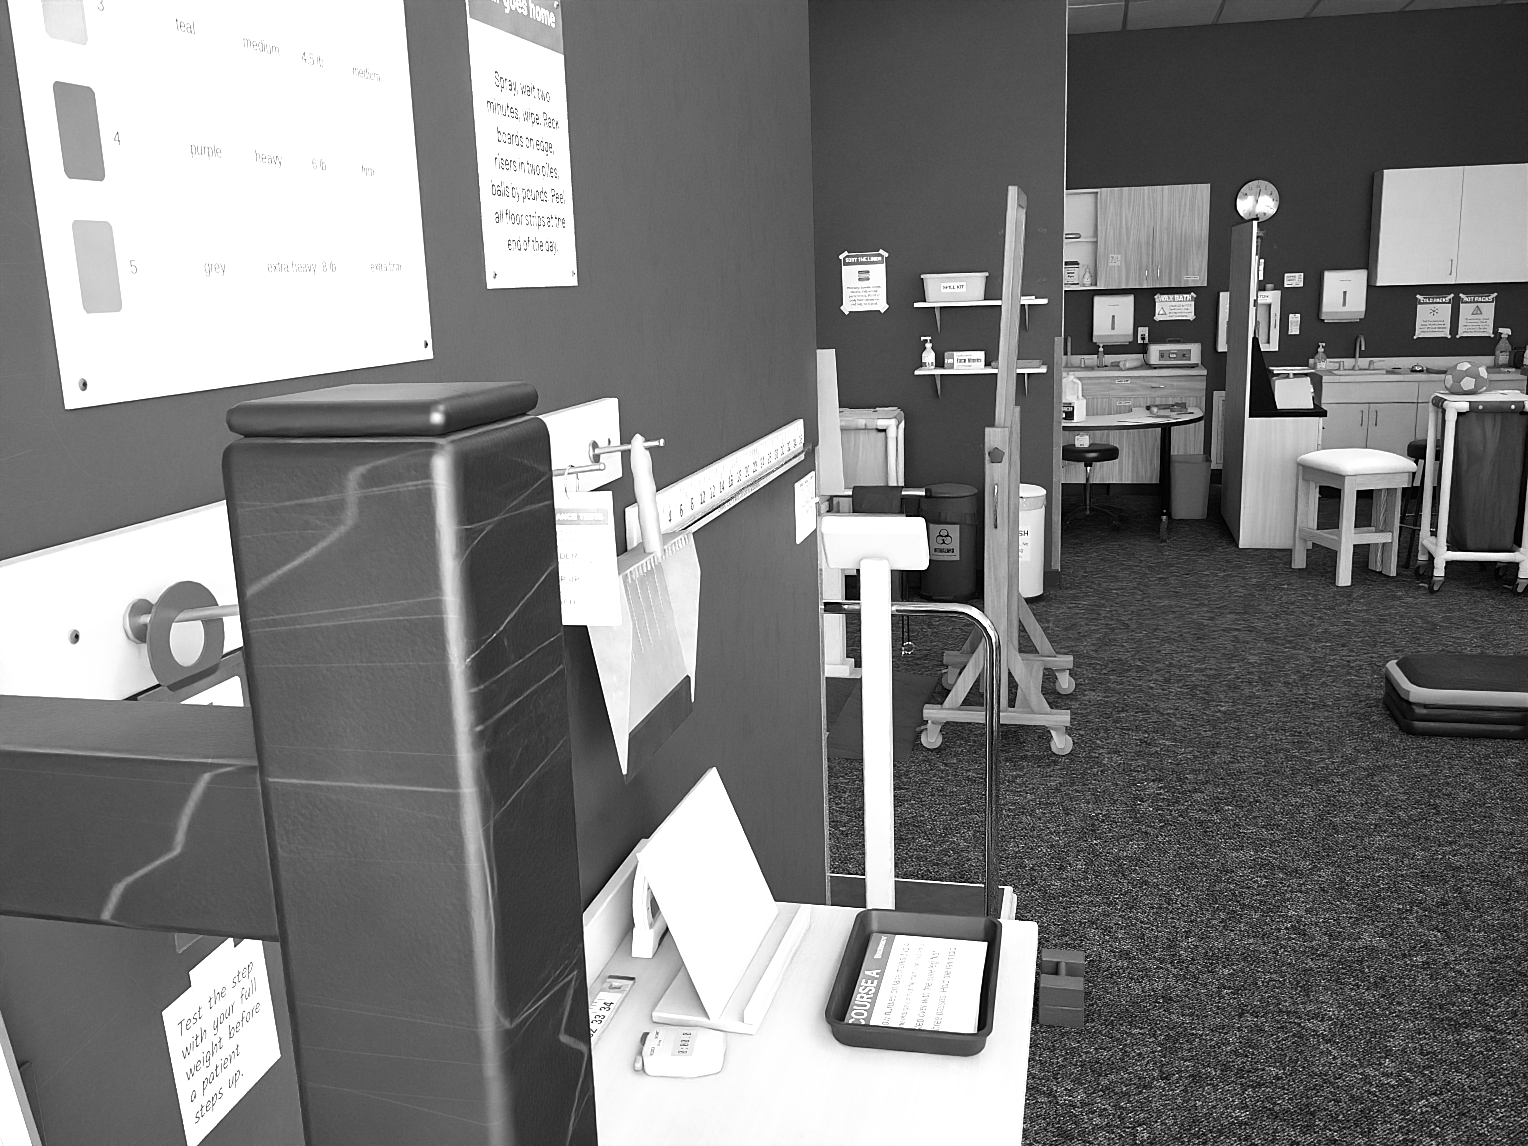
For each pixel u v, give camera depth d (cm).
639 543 159.5
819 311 694.9
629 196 158.7
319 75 94.3
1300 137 941.0
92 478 73.8
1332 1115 261.3
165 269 79.0
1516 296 930.9
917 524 275.3
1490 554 651.9
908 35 655.3
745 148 211.1
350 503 14.8
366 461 14.7
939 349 684.8
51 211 70.2
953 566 673.8
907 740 478.3
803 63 251.8
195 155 81.4
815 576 272.2
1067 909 349.5
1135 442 959.9
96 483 74.2
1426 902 346.2
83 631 70.7
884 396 696.7
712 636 197.8
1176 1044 287.1
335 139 96.5
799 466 255.1
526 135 129.0
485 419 15.5
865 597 282.9
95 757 17.0
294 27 91.2
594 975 144.2
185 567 78.6
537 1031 17.0
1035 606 664.6
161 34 78.2
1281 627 611.3
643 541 142.8
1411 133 924.2
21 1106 67.1
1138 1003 303.7
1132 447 961.1
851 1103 121.7
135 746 17.1
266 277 88.7
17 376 68.5
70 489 72.3
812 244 263.0
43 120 69.5
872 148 670.9
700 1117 120.4
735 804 212.8
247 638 15.6
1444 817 398.3
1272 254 961.8
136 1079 78.2
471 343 118.9
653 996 141.2
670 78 173.1
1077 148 976.9
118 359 75.3
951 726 493.4
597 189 148.4
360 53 99.5
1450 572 706.1
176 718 18.2
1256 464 772.2
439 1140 16.5
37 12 68.9
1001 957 146.7
